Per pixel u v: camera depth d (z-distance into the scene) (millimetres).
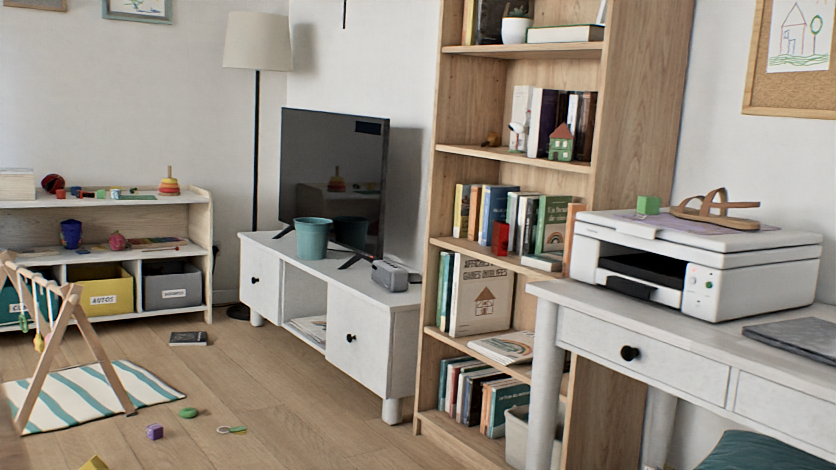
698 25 1996
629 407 2155
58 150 3560
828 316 1629
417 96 3093
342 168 3180
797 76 1771
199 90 3867
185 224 3934
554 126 2196
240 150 4044
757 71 1853
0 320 3265
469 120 2534
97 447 2441
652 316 1546
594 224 1760
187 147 3887
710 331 1464
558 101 2391
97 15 3545
